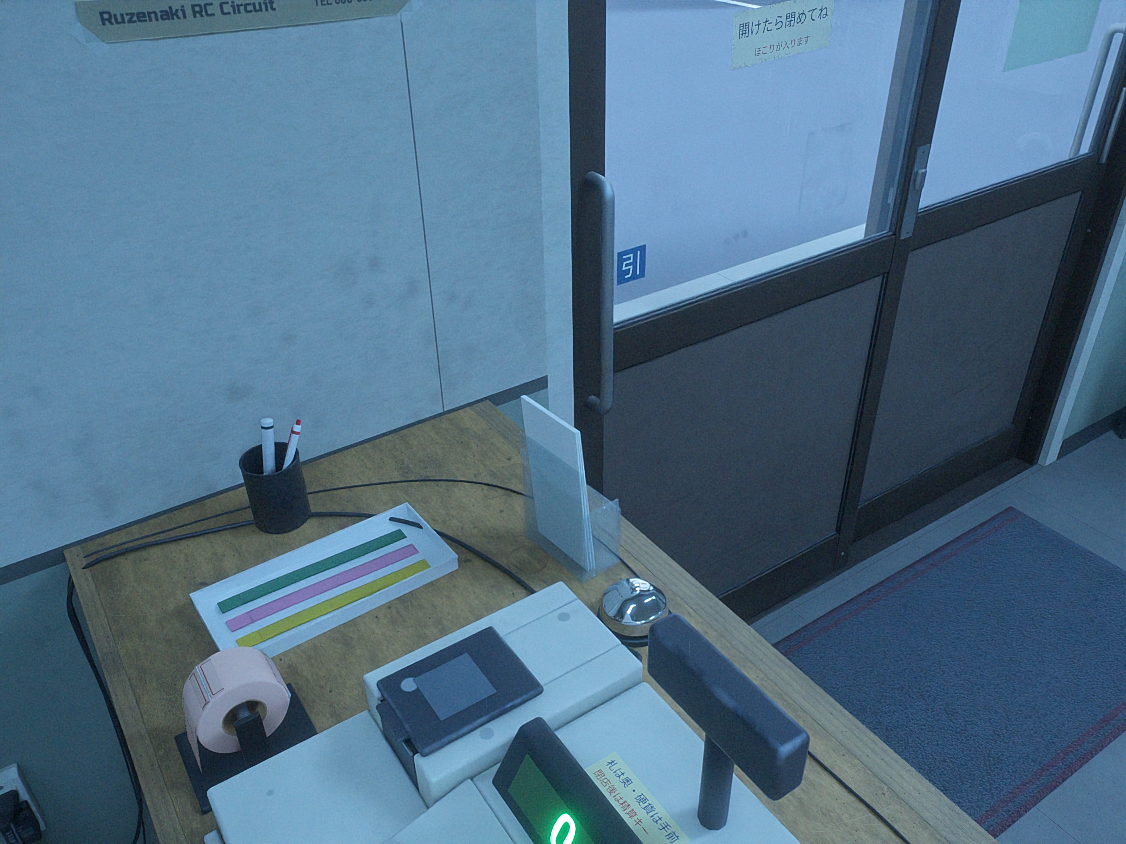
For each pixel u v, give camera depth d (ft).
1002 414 8.844
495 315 4.580
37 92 3.104
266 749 2.891
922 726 6.669
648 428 5.830
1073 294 8.322
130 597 3.629
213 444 4.042
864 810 2.804
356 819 2.331
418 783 2.376
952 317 7.543
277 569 3.724
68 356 3.539
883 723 6.696
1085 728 6.638
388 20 3.637
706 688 1.968
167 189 3.464
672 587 3.611
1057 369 8.681
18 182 3.190
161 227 3.514
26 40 3.025
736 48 4.845
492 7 3.852
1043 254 7.896
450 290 4.365
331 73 3.607
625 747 2.389
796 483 7.091
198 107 3.397
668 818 2.219
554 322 4.815
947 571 7.993
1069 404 8.890
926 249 6.901
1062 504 8.744
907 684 6.985
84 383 3.617
